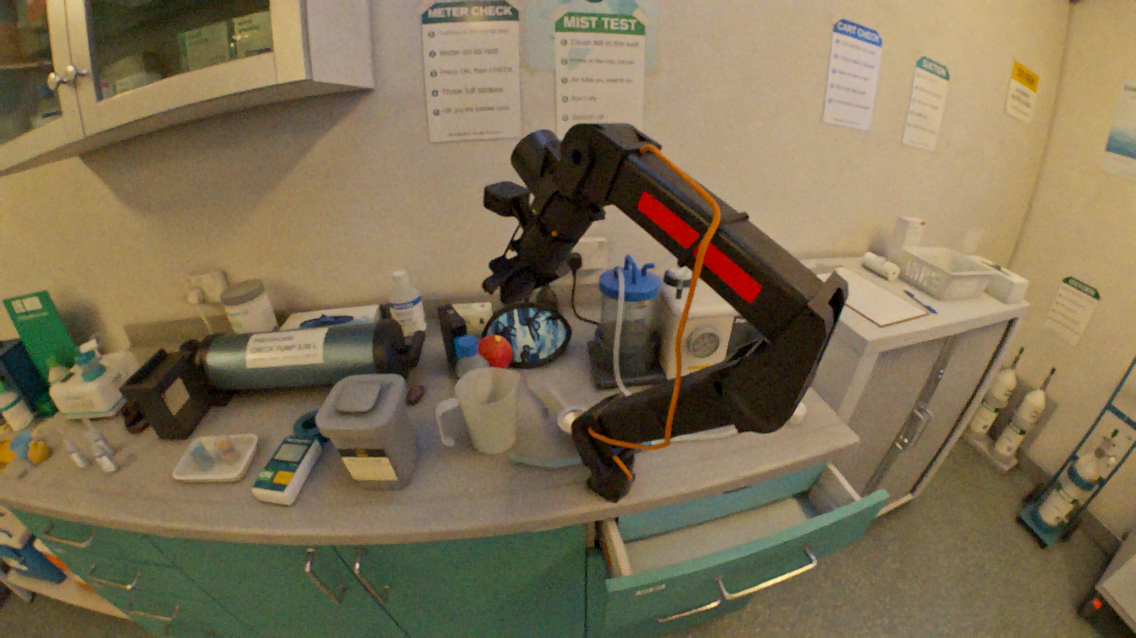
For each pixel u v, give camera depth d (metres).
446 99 0.742
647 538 0.608
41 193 0.509
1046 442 1.259
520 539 0.537
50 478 0.348
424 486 0.519
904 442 1.030
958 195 1.177
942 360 0.877
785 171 0.986
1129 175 0.825
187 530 0.382
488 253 0.921
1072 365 1.154
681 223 0.296
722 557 0.465
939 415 1.045
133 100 0.344
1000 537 1.101
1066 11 0.878
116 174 0.583
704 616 0.920
